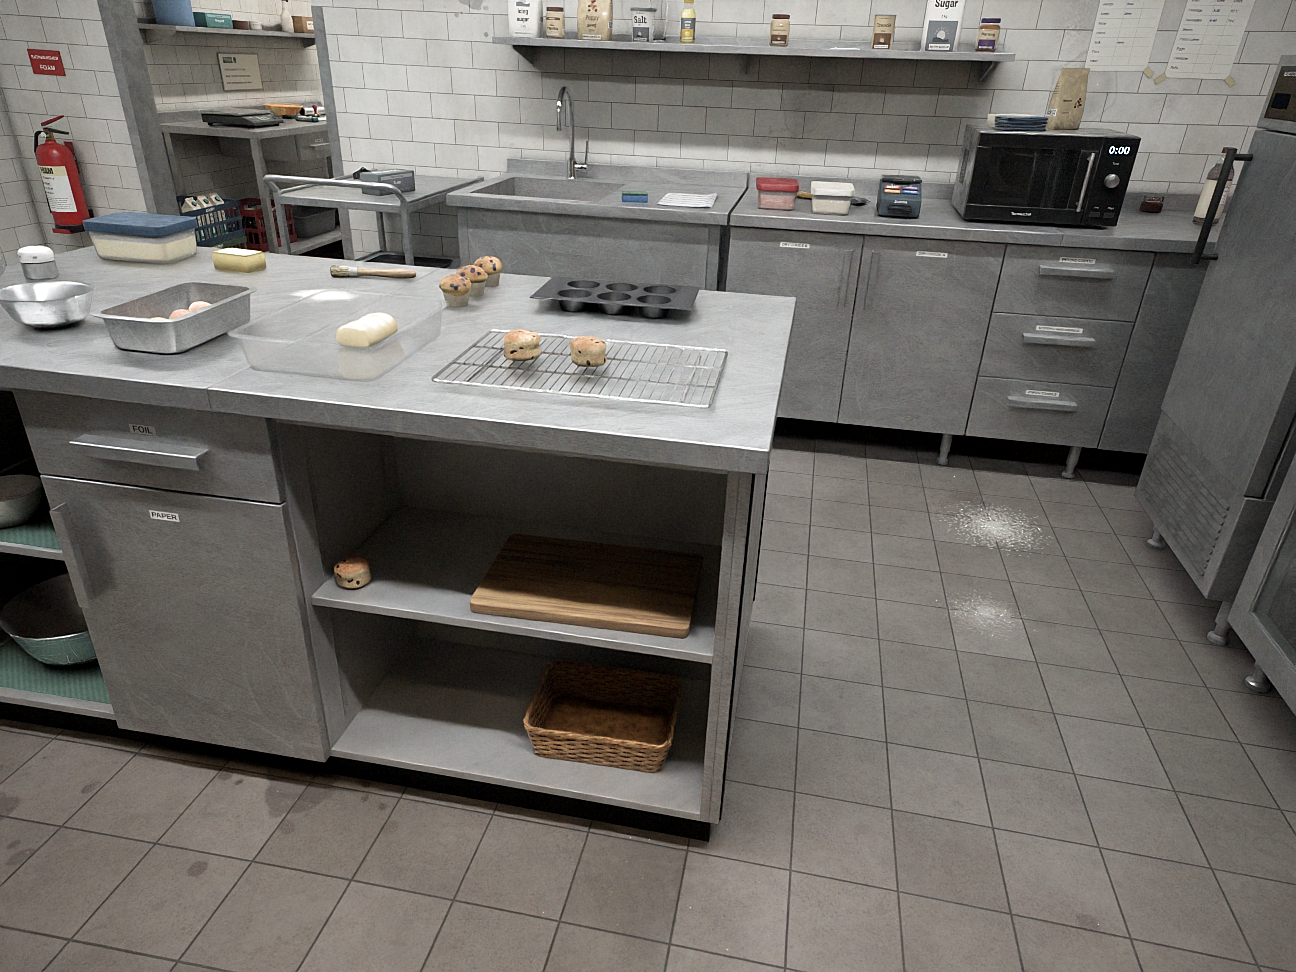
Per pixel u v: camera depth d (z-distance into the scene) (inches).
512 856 65.95
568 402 53.65
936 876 65.78
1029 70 129.57
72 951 58.58
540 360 60.72
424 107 148.75
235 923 60.53
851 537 111.65
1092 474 131.55
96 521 61.72
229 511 59.04
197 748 74.55
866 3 129.81
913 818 70.64
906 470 130.61
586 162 144.23
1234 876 67.12
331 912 61.41
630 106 142.22
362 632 71.48
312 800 70.23
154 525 60.86
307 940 59.51
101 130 162.08
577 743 66.77
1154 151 131.05
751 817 70.06
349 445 65.77
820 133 138.49
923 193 138.68
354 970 57.71
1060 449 139.73
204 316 60.38
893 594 100.04
